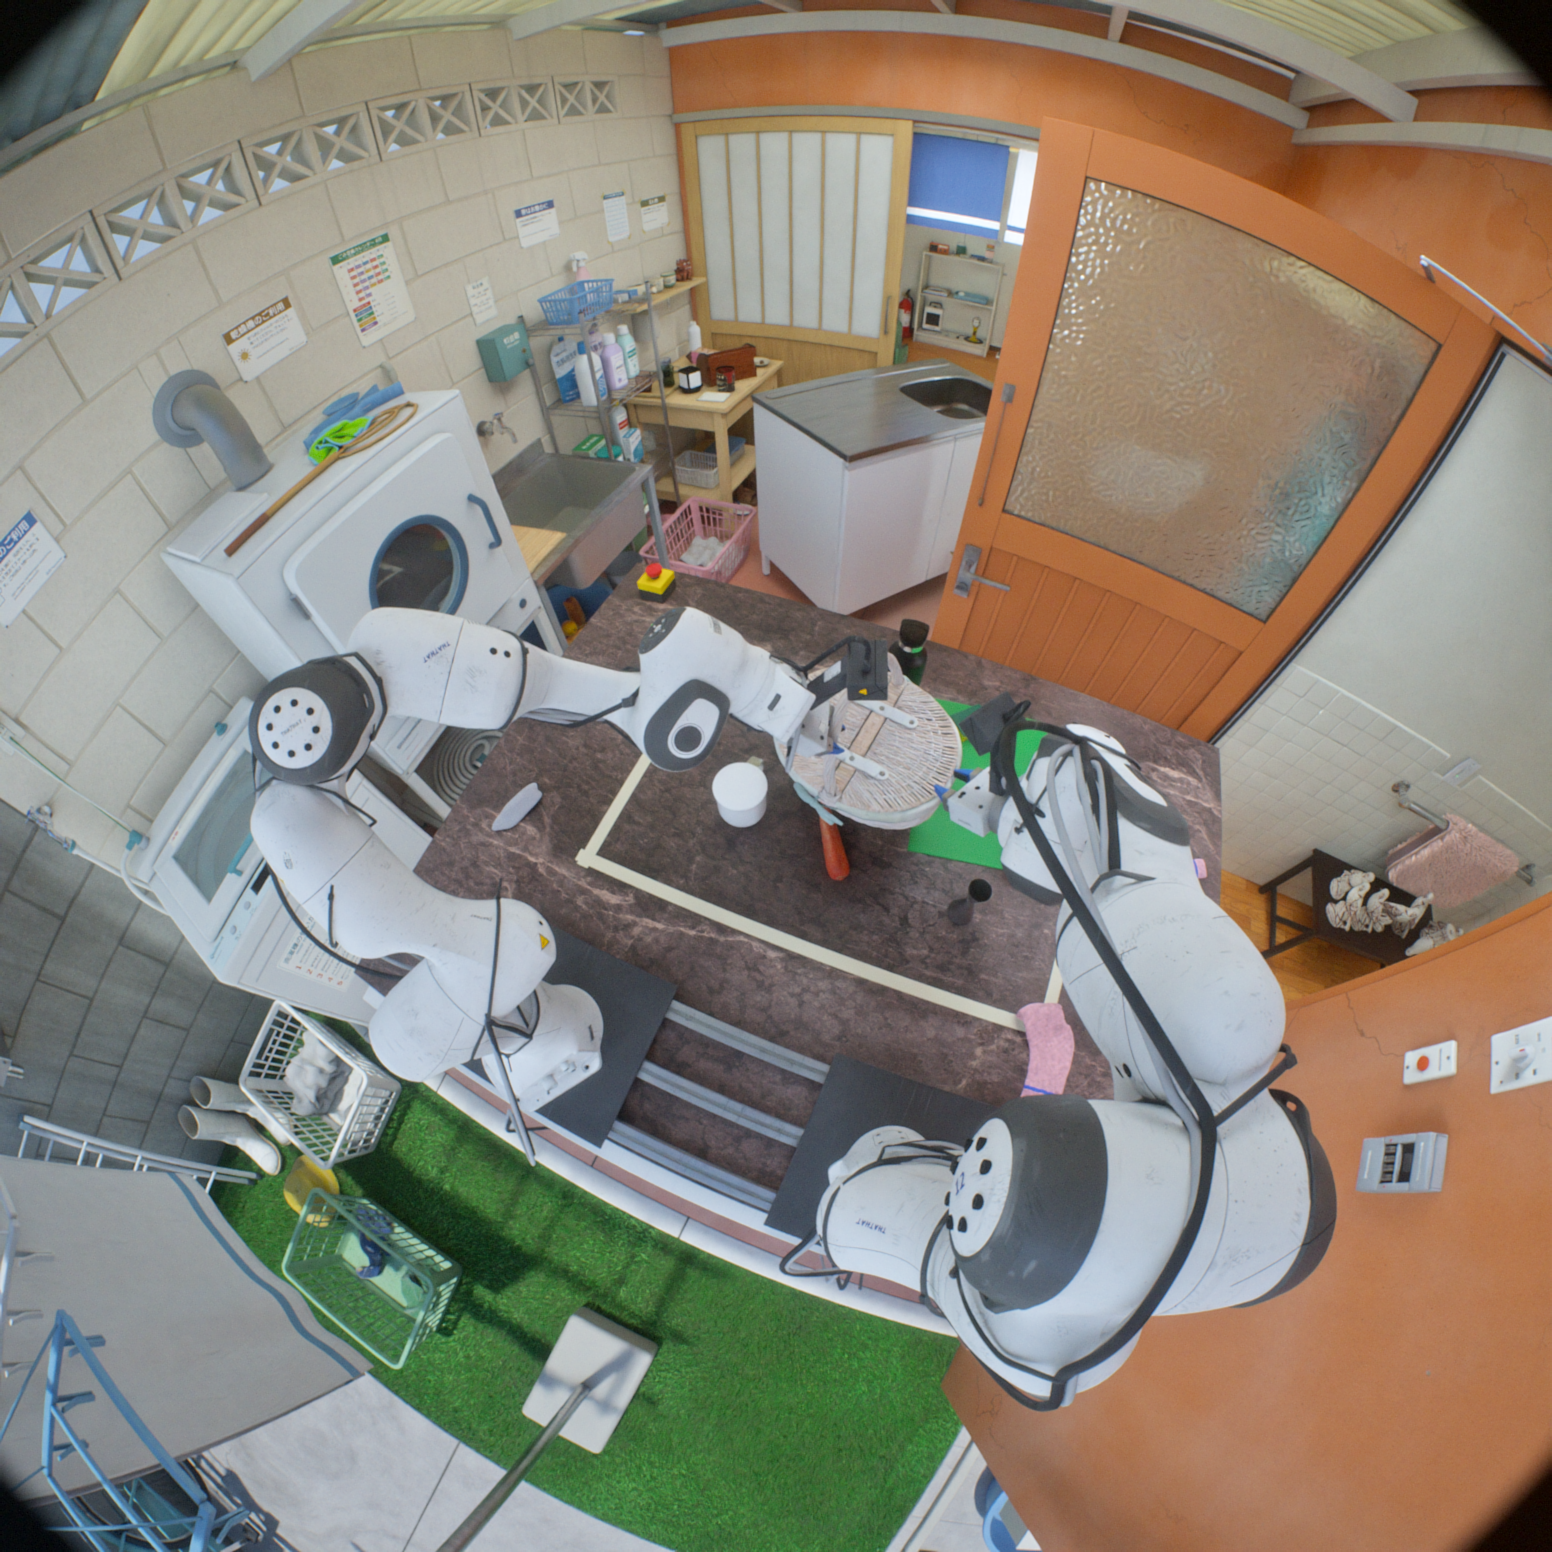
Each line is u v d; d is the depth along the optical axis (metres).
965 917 0.957
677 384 2.272
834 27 1.019
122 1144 0.909
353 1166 1.391
